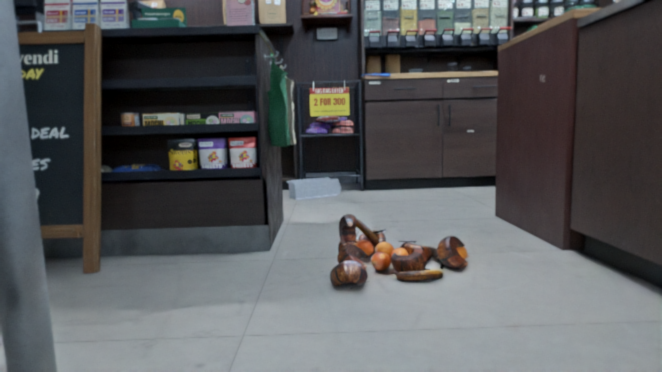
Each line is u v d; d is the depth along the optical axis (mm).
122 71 1754
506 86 2083
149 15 1701
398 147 3262
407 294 1246
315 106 3225
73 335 1048
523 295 1215
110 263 1629
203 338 1014
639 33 1211
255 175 1687
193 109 1779
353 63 3710
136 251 1724
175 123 1675
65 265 1620
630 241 1273
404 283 1334
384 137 3250
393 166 3280
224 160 1762
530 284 1297
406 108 3225
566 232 1619
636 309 1105
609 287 1256
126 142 1792
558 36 1610
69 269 1569
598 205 1418
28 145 488
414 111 3229
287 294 1272
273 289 1315
